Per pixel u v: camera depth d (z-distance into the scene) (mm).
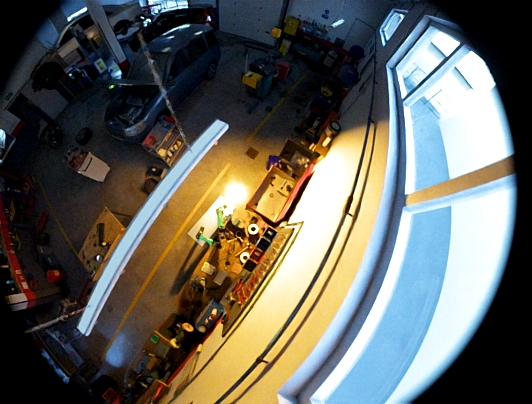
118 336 2140
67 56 1850
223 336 1123
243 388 429
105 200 3088
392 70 1116
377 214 551
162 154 3022
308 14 3673
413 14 623
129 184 3276
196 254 3008
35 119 3155
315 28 4058
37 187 2815
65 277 2299
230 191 3462
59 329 1702
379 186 626
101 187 3165
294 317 566
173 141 3132
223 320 1316
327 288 571
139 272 2738
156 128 2817
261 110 4239
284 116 4252
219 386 550
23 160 2857
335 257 666
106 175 3271
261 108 4263
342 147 1494
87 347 1784
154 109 2931
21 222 2006
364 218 625
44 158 3138
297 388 316
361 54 2790
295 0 3362
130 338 2188
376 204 589
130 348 2091
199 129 3869
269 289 1114
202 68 3694
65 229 2685
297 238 1300
